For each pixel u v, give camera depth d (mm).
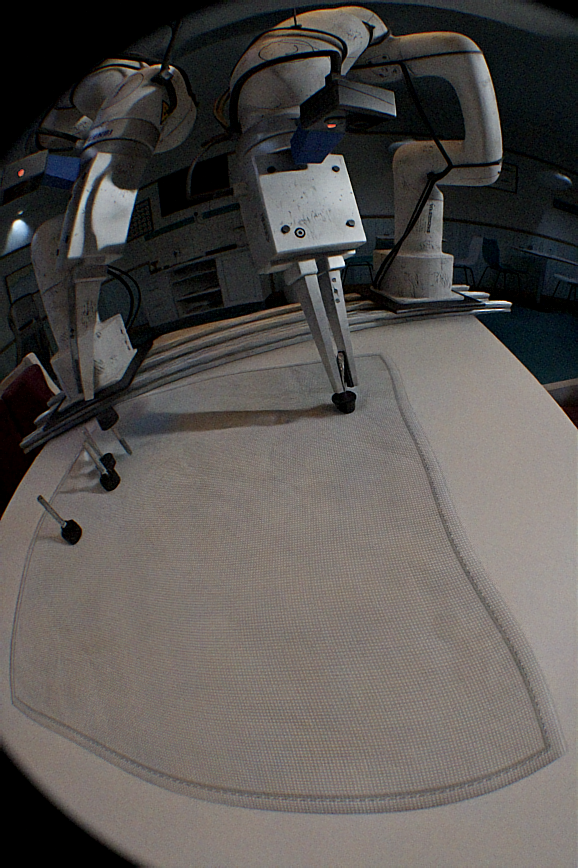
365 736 92
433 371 317
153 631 118
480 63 99
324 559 162
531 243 2976
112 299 2835
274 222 150
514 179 2350
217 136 115
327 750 85
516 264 3210
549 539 165
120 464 218
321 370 321
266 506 189
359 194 2576
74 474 207
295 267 182
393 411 261
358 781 73
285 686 108
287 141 122
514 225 2824
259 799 59
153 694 90
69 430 269
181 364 323
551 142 1838
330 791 68
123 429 259
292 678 112
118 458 224
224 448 231
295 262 183
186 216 2381
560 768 63
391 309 411
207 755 73
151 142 87
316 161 140
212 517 181
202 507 187
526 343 2241
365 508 188
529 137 1858
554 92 785
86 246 98
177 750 70
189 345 370
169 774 56
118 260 2472
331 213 169
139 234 2325
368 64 130
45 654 76
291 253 169
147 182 1836
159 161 1677
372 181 2465
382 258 429
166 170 1817
